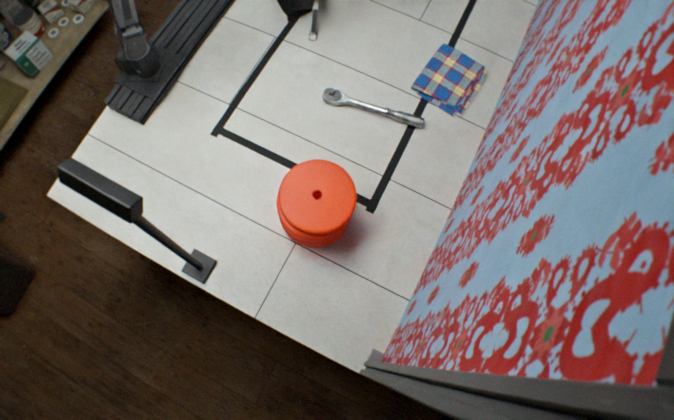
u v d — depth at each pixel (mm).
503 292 383
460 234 764
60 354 1761
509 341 313
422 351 596
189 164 1102
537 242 357
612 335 190
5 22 1970
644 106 261
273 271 1028
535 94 662
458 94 1142
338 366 1759
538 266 329
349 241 1047
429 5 1243
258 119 1136
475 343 390
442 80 1153
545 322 269
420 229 1055
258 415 1705
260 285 1019
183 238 1049
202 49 1200
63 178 546
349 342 983
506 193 558
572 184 335
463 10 1239
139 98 1112
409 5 1242
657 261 182
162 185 1087
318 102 1150
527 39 1104
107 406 1706
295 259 1036
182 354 1770
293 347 1780
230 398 1723
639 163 238
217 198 1077
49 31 1928
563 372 217
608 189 266
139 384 1733
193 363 1760
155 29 2221
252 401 1720
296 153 1109
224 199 1076
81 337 1784
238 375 1748
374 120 1135
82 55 2184
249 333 1795
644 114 257
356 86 1163
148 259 1879
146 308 1821
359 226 1057
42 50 1820
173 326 1801
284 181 955
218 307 1824
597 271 233
